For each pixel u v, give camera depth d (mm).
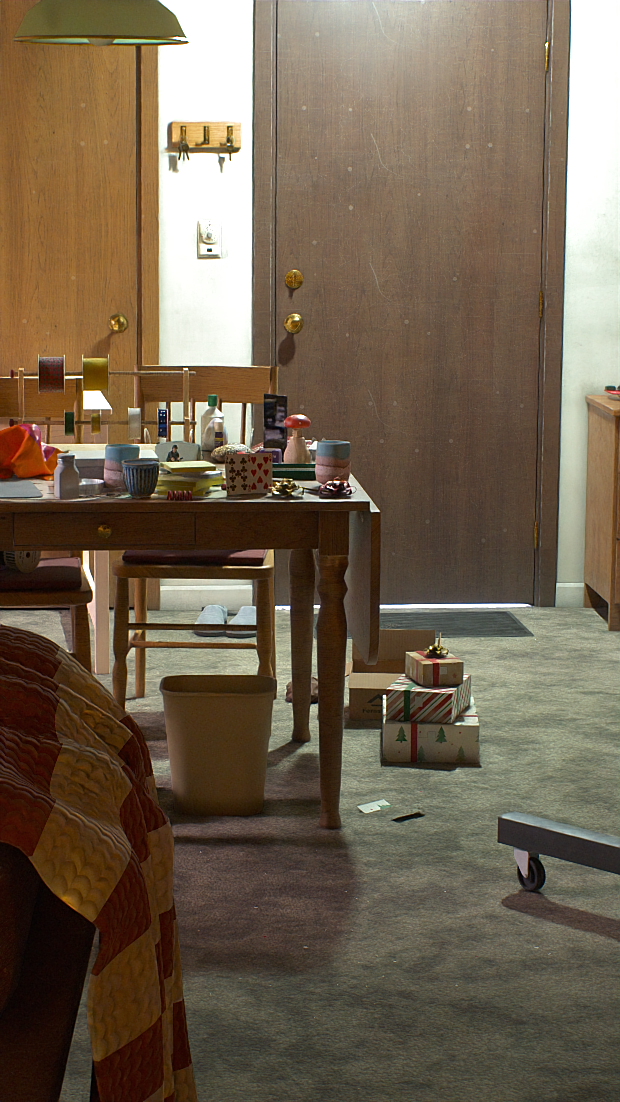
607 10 7882
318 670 5439
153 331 7922
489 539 8147
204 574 6274
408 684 6175
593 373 8081
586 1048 4163
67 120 7797
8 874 1769
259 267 7915
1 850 1766
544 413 8077
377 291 7974
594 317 8049
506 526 8144
